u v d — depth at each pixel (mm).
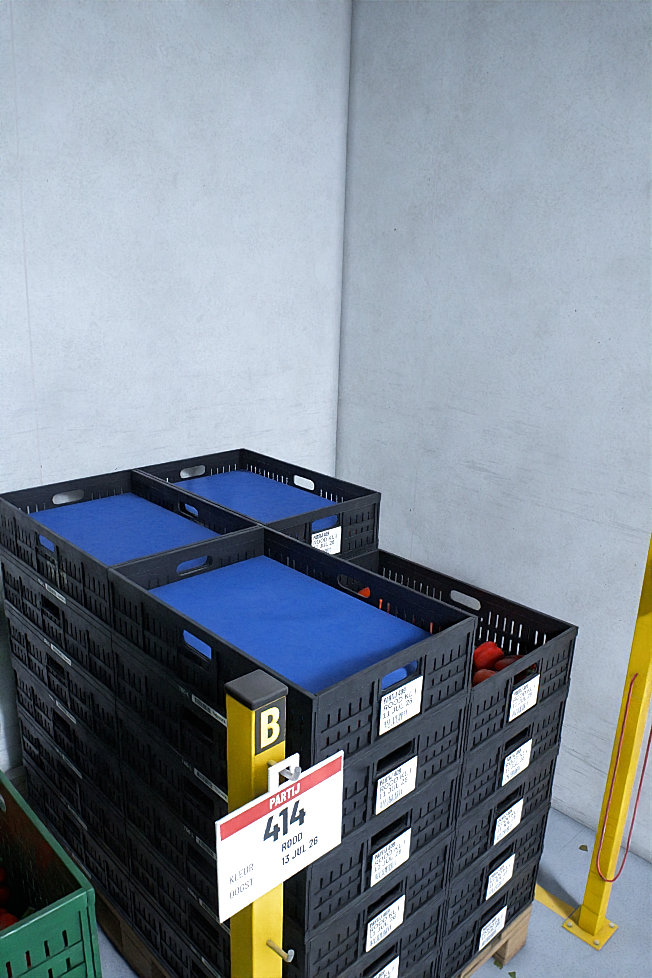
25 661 1972
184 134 2145
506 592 2429
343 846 1224
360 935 1332
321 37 2389
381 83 2415
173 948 1628
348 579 1993
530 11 2005
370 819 1261
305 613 1472
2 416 1979
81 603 1625
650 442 1995
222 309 2381
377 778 1246
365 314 2653
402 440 2635
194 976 1573
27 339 1976
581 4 1902
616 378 2032
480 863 1603
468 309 2338
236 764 875
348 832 1231
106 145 1995
